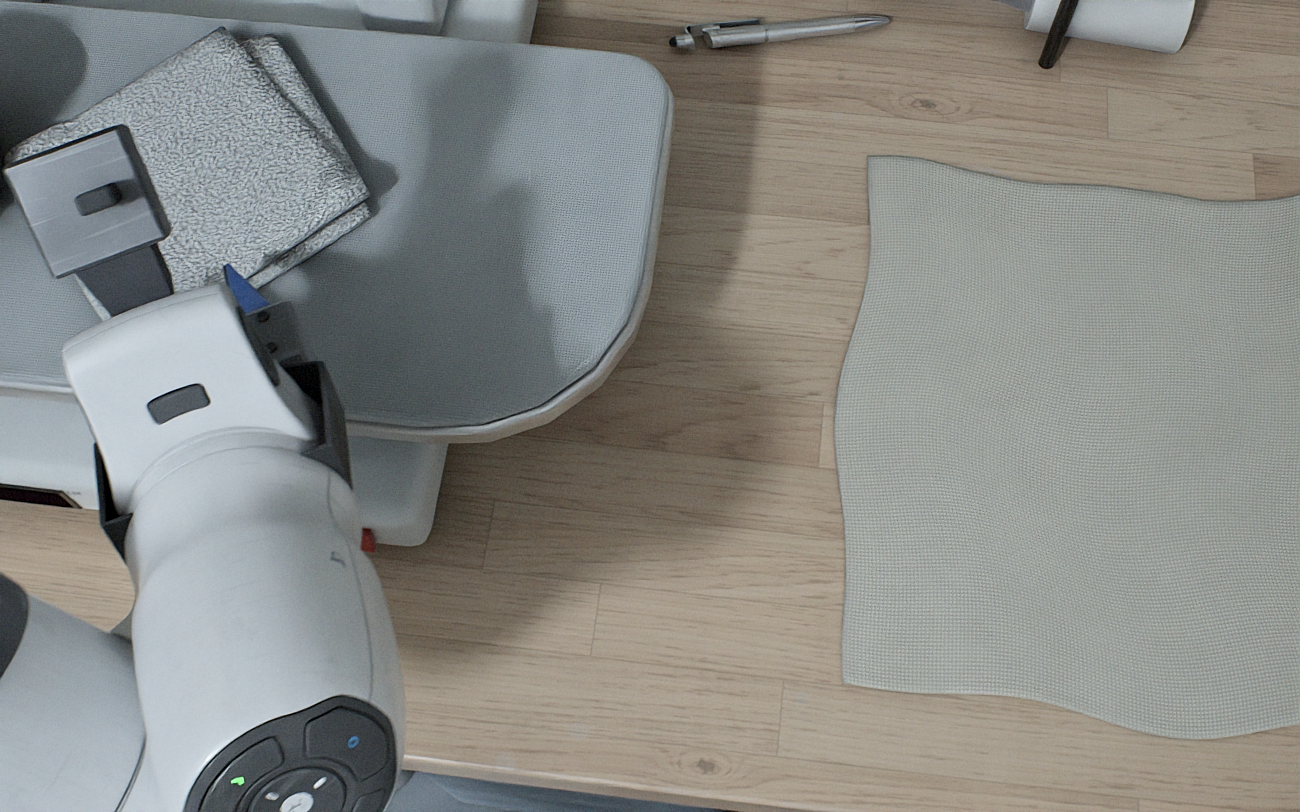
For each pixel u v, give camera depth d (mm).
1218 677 743
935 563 770
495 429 683
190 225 699
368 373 681
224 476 485
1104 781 721
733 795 719
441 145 738
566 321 693
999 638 751
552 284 702
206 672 421
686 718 736
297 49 765
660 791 722
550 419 694
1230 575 767
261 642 425
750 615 759
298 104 734
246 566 447
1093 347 826
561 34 926
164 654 434
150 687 435
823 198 871
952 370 820
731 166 881
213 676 419
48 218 464
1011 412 808
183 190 708
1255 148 886
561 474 794
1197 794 718
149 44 767
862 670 745
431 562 772
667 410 811
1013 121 895
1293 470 793
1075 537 776
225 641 426
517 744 730
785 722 735
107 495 517
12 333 692
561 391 688
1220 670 744
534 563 772
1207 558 771
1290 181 876
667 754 728
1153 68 913
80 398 483
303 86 740
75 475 732
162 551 470
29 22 774
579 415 809
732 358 825
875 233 855
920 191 871
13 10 778
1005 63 914
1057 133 891
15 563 772
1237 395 812
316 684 421
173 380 489
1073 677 743
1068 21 868
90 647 463
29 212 462
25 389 692
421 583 767
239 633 427
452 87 753
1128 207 866
